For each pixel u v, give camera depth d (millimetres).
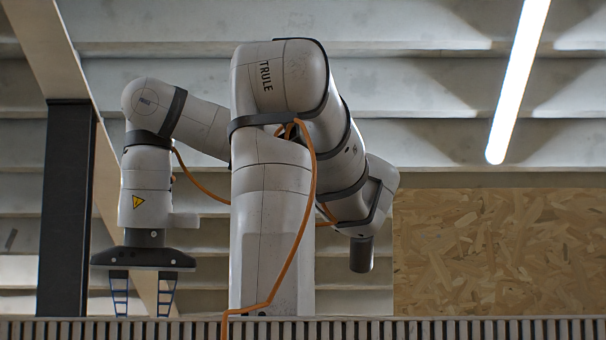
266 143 1670
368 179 2086
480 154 5931
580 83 5386
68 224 5127
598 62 5411
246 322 1547
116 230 6689
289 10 4853
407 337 1537
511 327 1533
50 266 5080
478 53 5392
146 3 4871
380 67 5421
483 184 6512
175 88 2094
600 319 1532
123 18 4856
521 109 5358
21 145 5982
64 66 4982
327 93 1720
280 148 1669
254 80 1701
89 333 1550
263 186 1654
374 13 4843
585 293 3001
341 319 1543
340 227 2073
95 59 5454
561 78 5394
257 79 1700
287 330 1542
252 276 1621
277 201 1648
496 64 5416
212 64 5438
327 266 7630
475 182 6516
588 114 5385
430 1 4853
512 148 5937
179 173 6556
